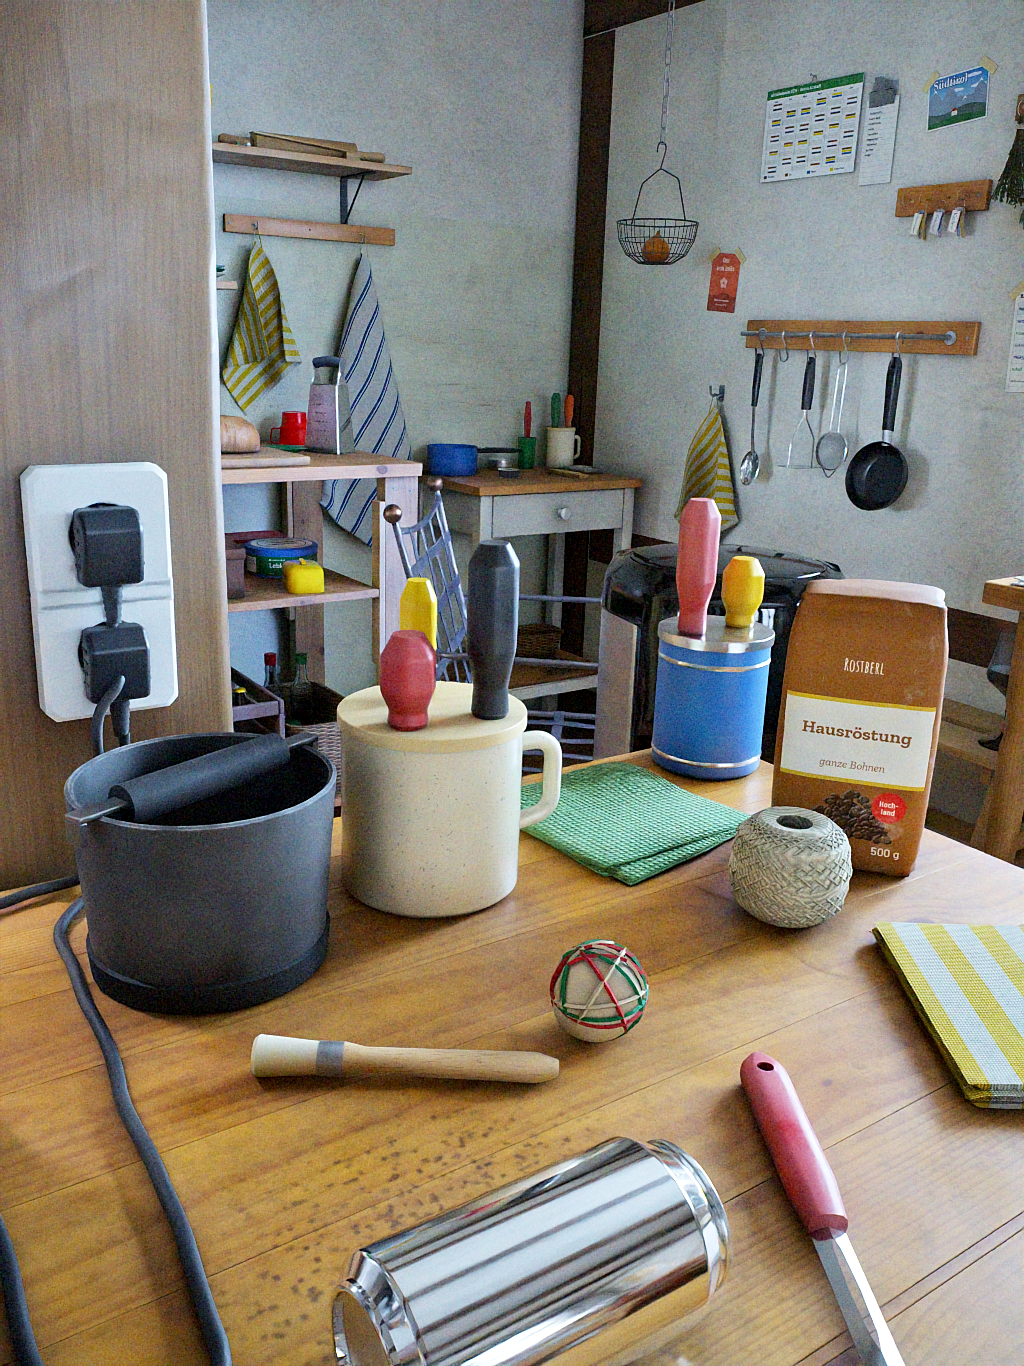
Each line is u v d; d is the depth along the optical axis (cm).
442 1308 33.4
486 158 332.5
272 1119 50.6
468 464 333.0
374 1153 48.7
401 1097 52.4
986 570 254.1
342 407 286.5
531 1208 36.8
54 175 62.9
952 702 259.3
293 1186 46.7
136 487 67.7
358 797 67.7
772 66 284.1
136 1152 48.3
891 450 264.5
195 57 65.4
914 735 72.6
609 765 90.7
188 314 68.8
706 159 306.3
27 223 62.7
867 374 273.1
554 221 350.6
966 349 249.0
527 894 72.0
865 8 260.3
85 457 67.6
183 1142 49.0
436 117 320.7
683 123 311.4
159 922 56.3
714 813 83.7
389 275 324.6
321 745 281.8
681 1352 39.6
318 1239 44.0
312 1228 44.5
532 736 73.6
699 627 89.9
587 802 84.7
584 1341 34.9
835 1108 52.6
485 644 66.4
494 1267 34.7
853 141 266.9
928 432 261.6
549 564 376.9
